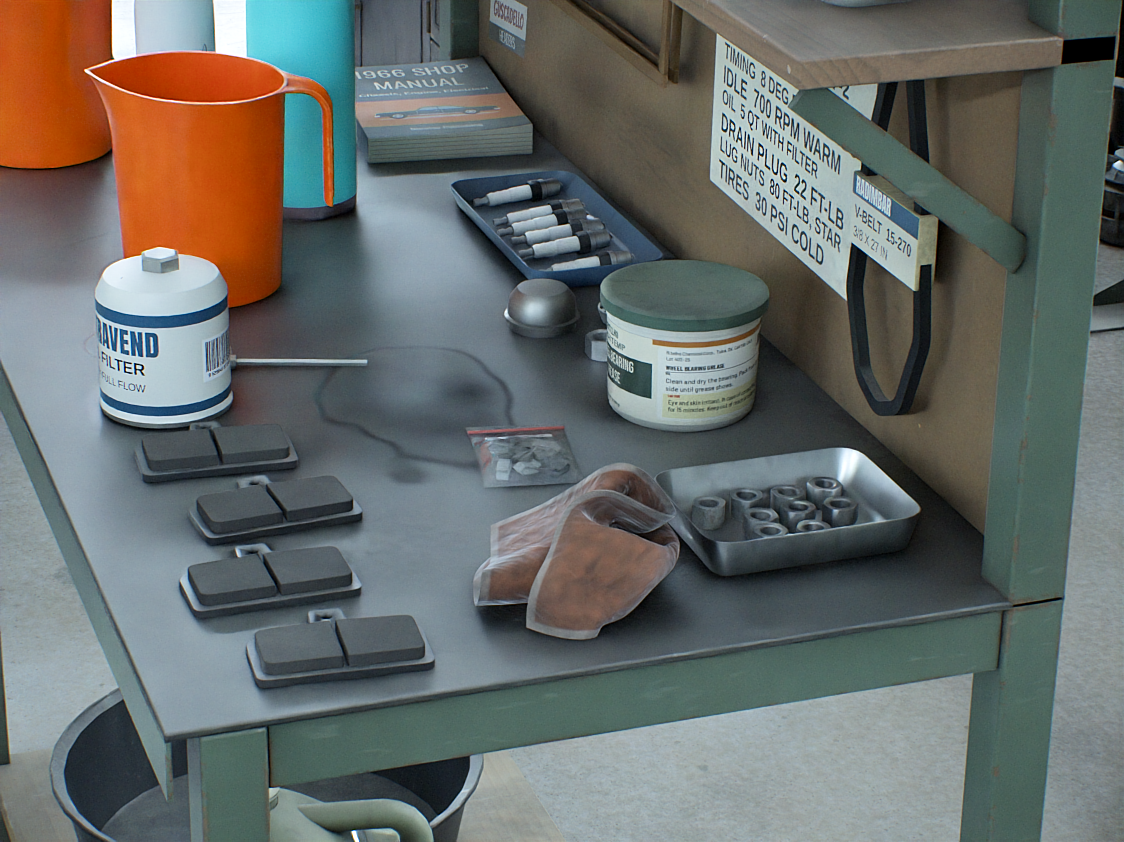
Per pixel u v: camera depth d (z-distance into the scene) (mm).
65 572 3719
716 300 1974
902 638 1740
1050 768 3292
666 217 2315
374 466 1922
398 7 4495
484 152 2535
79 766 2718
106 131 2517
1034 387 1694
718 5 1660
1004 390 1722
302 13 2300
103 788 2765
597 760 3294
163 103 2109
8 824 2782
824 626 1717
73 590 3672
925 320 1823
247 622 1712
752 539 1796
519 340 2135
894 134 1889
